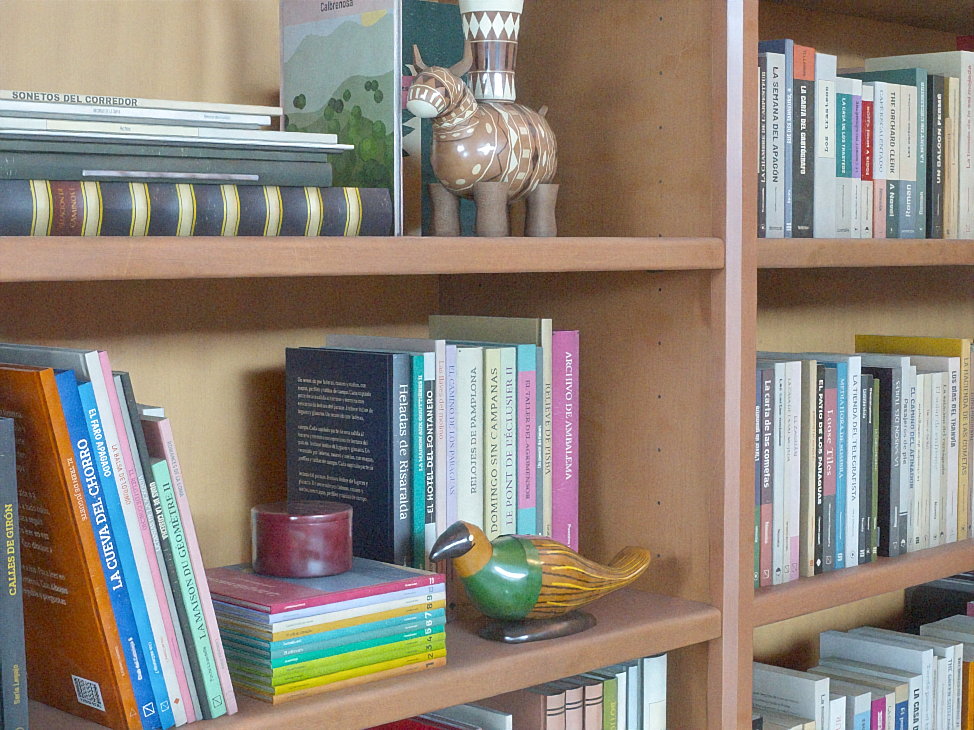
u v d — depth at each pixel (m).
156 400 1.579
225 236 1.169
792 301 2.266
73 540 1.126
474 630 1.475
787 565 1.682
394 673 1.315
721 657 1.567
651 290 1.613
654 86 1.599
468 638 1.445
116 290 1.544
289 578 1.331
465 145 1.404
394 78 1.392
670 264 1.490
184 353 1.599
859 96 1.737
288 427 1.555
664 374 1.607
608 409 1.659
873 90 1.755
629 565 1.525
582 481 1.688
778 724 1.716
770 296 2.231
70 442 1.109
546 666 1.403
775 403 1.656
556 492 1.599
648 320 1.618
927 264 1.785
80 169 1.104
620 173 1.634
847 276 2.353
